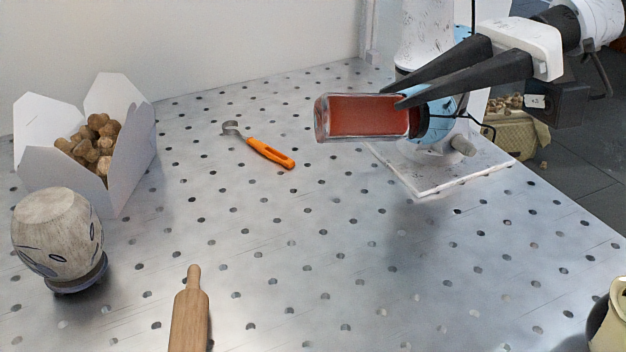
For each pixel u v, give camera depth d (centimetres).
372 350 56.2
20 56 85.7
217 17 97.5
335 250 68.4
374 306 61.0
